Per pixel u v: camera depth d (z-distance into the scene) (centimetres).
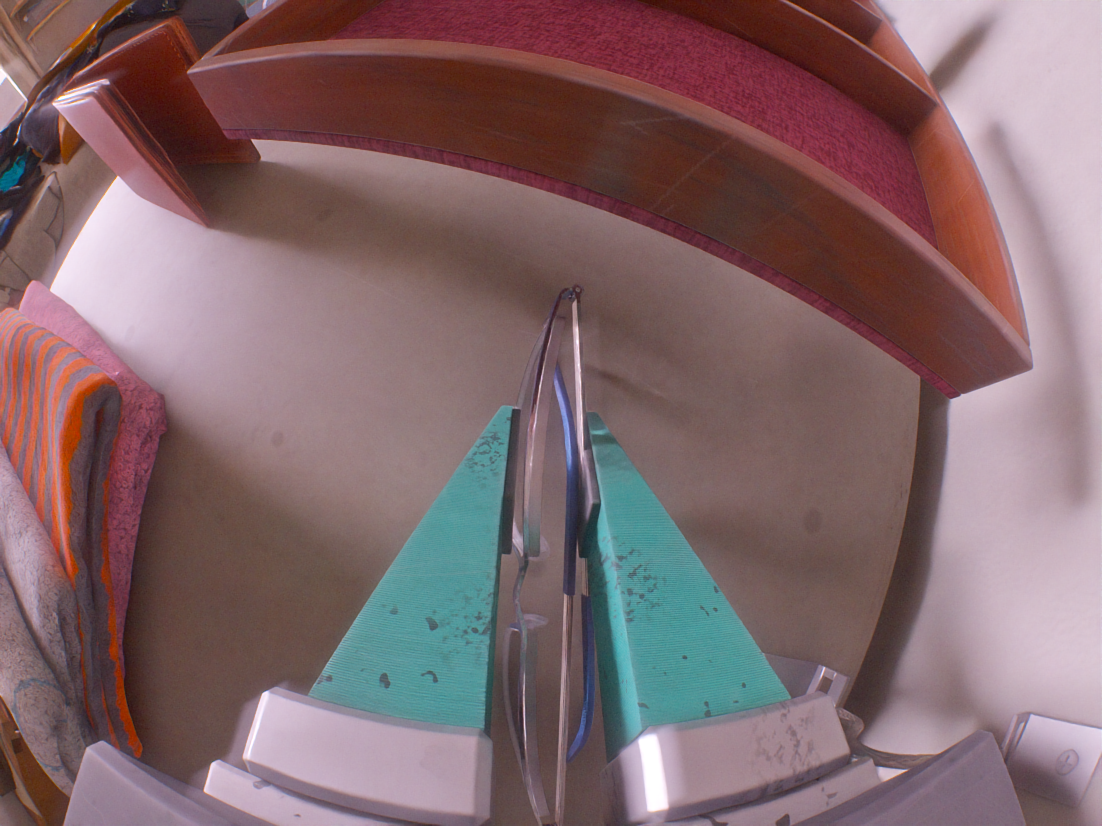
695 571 6.0
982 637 7.6
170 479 10.1
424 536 6.1
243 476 10.5
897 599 12.9
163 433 10.4
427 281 12.3
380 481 10.9
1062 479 6.4
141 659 8.2
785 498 11.7
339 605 10.0
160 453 10.2
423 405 11.5
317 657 9.5
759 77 6.2
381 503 10.8
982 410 11.5
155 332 11.1
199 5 47.0
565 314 12.4
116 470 8.0
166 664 8.4
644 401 12.0
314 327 11.7
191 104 8.5
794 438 12.2
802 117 6.0
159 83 7.0
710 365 12.5
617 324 12.5
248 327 11.5
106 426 7.2
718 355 12.6
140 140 6.7
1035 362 8.6
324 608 9.9
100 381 6.9
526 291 12.5
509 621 10.4
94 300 11.1
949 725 6.8
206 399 10.9
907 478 12.3
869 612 11.0
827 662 10.6
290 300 11.9
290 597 9.9
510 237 12.9
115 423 7.5
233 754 8.0
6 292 34.6
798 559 11.3
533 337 12.2
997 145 10.1
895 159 6.3
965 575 9.8
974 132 11.8
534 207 13.3
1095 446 5.1
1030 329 9.0
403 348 11.8
